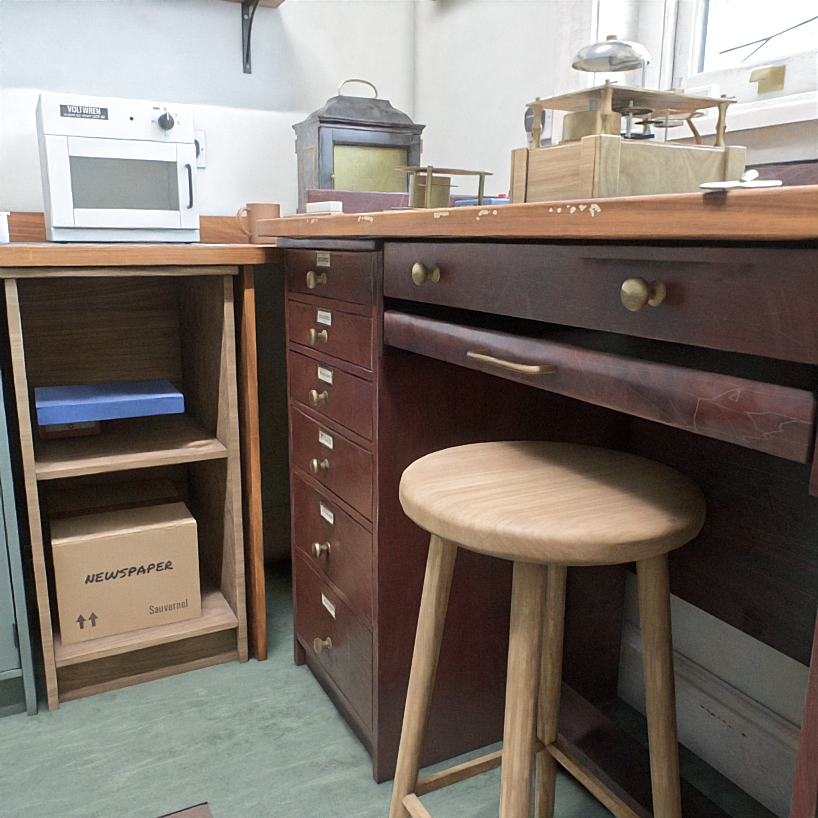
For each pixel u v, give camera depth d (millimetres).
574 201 641
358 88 2044
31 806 1242
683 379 616
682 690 1397
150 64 1799
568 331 1237
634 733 1438
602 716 1278
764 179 1125
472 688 1354
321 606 1471
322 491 1405
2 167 1702
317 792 1279
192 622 1626
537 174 810
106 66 1758
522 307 801
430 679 926
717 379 587
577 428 1347
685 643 1405
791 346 527
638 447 1391
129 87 1788
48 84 1712
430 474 831
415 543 1235
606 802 967
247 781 1303
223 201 1939
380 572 1214
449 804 1254
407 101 2116
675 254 611
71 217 1448
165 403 1514
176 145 1510
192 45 1833
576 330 1251
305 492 1493
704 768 1345
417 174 1094
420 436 1199
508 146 1748
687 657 1404
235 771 1327
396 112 1865
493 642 1355
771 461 1145
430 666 920
